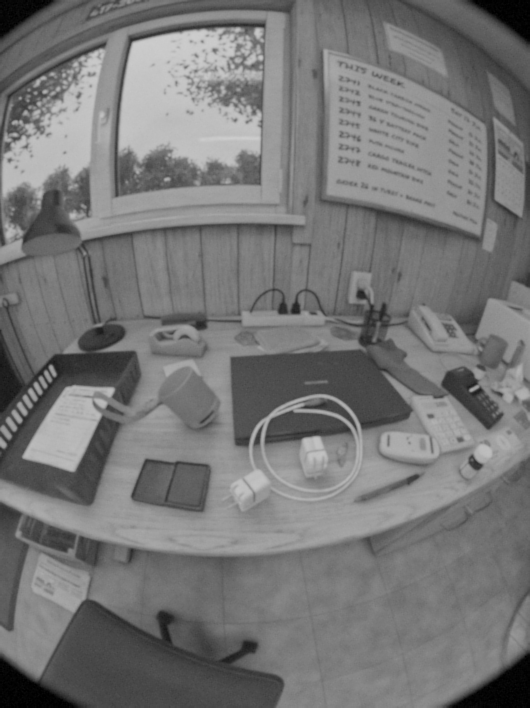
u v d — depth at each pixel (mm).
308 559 682
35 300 703
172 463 325
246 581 604
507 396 423
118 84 387
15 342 780
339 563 654
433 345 640
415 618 364
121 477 295
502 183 542
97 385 471
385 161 569
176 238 681
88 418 382
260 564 669
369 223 699
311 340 636
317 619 456
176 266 728
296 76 416
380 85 407
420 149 533
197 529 244
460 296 867
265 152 603
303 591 565
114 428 361
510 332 594
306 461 310
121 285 735
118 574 539
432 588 458
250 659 314
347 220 692
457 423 368
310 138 536
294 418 390
